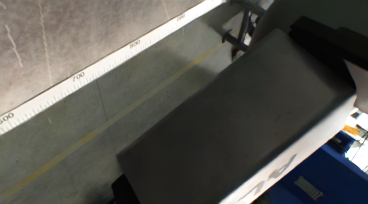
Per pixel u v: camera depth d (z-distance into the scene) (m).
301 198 3.794
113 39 0.415
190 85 2.876
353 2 0.180
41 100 0.382
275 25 0.200
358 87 0.095
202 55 2.681
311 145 0.113
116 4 0.381
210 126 0.107
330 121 0.102
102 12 0.372
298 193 3.780
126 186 0.109
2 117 0.353
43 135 1.755
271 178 0.114
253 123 0.102
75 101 1.785
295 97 0.101
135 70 2.051
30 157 1.786
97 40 0.394
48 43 0.340
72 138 1.982
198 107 0.111
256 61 0.111
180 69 2.529
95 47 0.398
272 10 0.207
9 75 0.328
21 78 0.341
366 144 10.918
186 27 2.207
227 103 0.108
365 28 0.176
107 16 0.382
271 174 0.107
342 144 6.968
